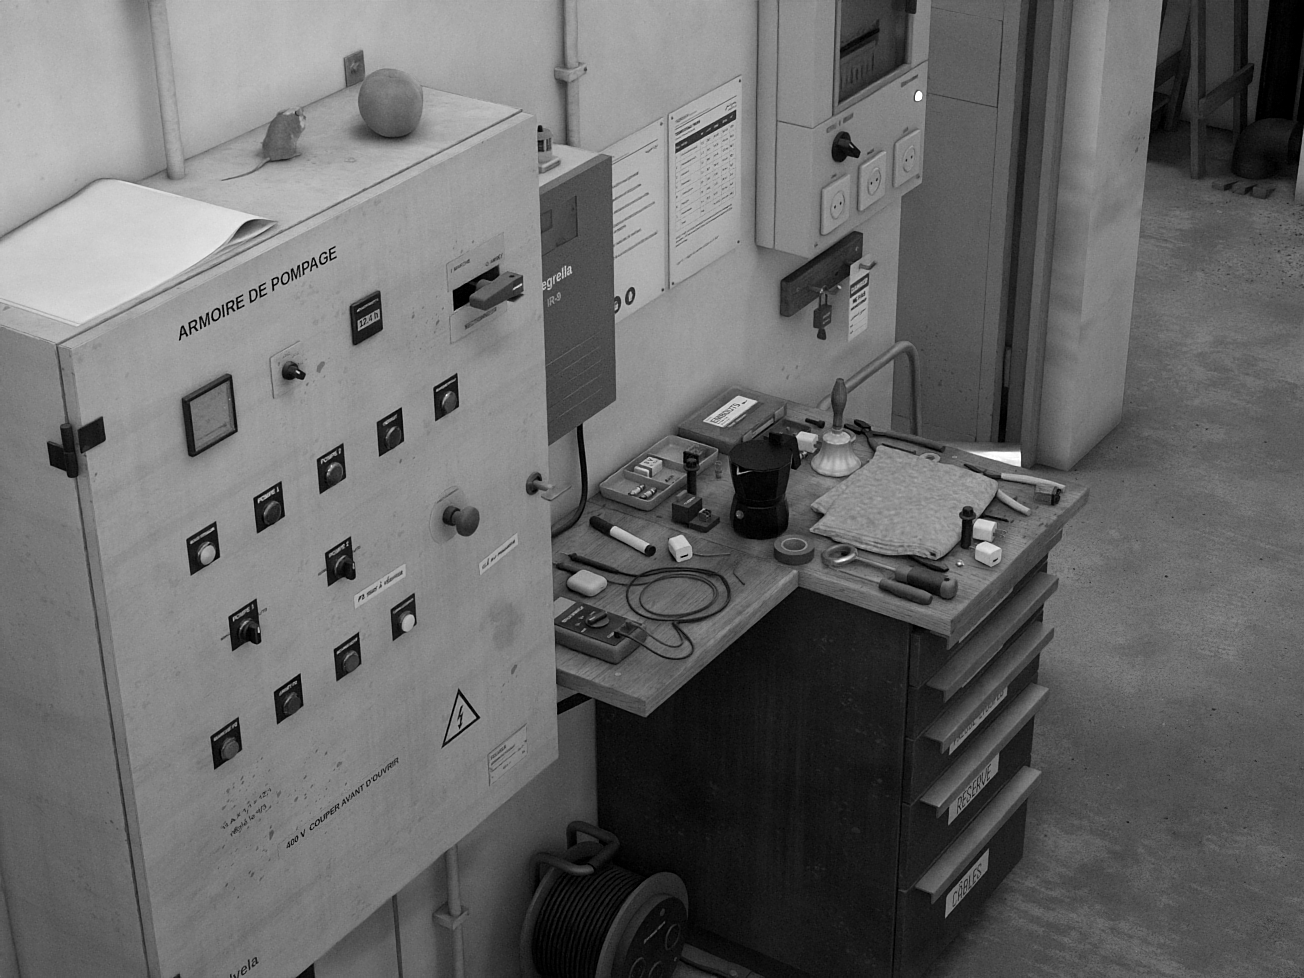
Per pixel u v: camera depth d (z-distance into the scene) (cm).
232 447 270.7
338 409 285.1
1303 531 546.1
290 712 292.1
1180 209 707.5
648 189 379.2
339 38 307.5
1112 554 538.2
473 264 299.8
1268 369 616.7
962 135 538.6
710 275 403.7
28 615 269.5
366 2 310.0
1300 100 731.8
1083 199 538.0
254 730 288.5
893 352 453.6
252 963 301.4
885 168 420.5
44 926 296.4
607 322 359.7
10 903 298.6
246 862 294.5
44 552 262.6
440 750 324.4
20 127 266.5
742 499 376.2
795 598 374.1
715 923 416.5
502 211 302.0
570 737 406.9
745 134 400.5
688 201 390.4
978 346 560.3
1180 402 601.4
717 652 354.3
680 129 382.3
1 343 251.0
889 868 387.4
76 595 262.7
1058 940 424.4
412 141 294.1
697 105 384.6
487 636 326.4
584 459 382.0
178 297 256.5
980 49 526.8
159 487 262.3
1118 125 538.2
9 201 268.1
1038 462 575.0
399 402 294.9
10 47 262.1
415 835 325.0
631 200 375.9
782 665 381.7
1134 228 564.3
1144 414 596.1
